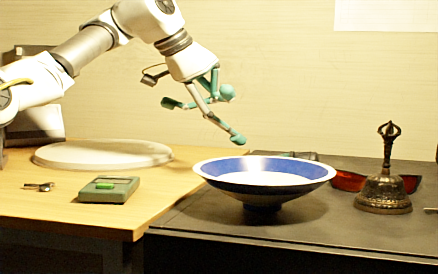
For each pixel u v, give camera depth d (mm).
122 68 1405
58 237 856
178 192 957
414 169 1153
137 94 1409
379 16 1220
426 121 1239
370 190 870
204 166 891
